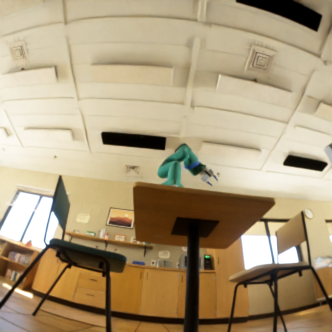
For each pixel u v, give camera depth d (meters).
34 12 1.761
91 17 1.933
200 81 2.598
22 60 2.336
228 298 2.529
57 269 2.619
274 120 2.916
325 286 2.674
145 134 3.468
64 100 2.950
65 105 3.052
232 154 3.517
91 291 2.475
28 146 3.909
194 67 2.424
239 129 3.178
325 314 1.173
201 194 0.872
